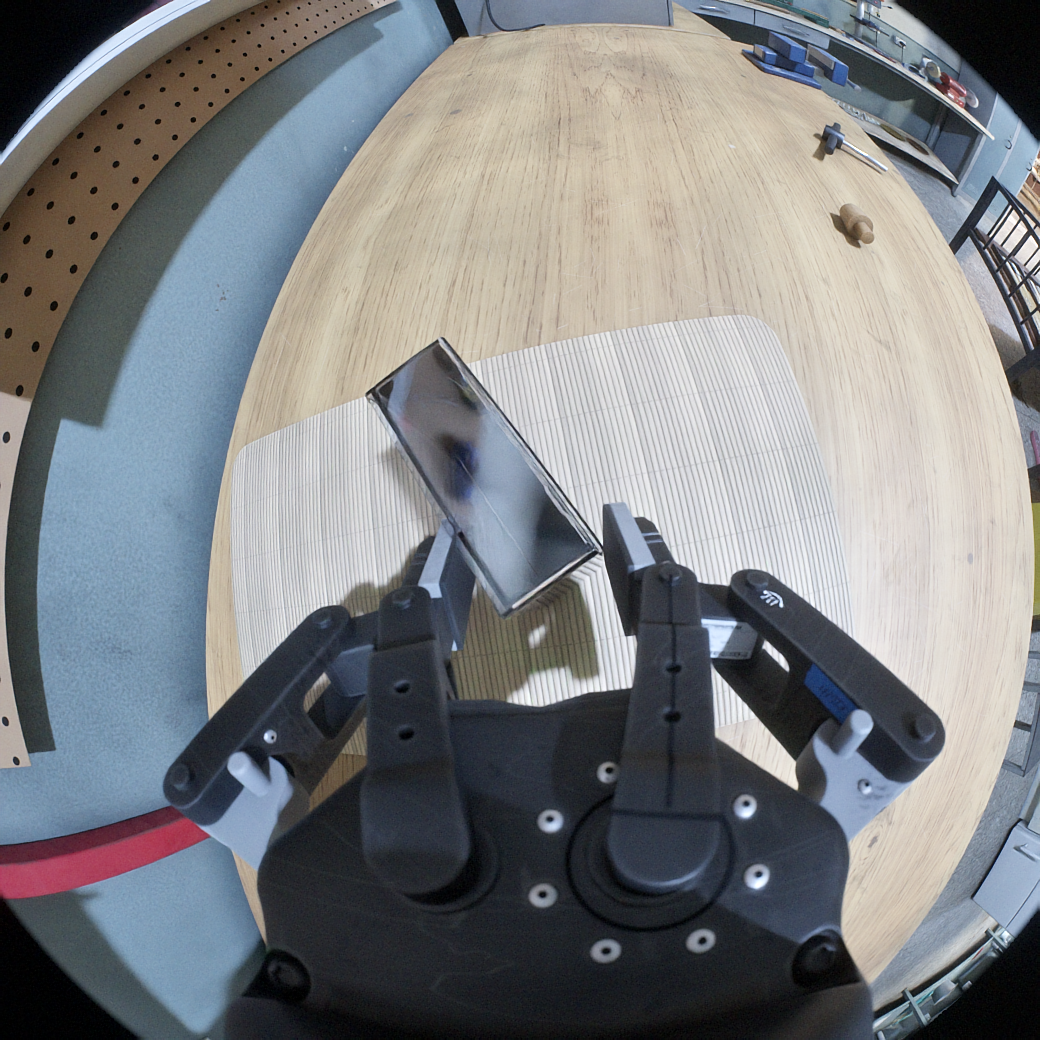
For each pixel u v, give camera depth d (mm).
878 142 965
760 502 175
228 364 257
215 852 206
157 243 151
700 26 275
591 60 271
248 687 64
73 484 136
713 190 207
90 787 111
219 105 115
